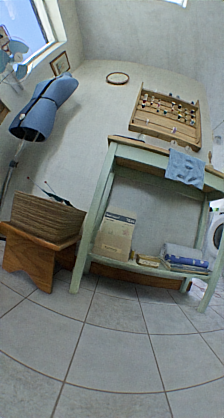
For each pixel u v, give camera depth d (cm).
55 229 48.9
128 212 65.5
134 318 45.4
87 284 67.7
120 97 102.6
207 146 95.7
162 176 86.8
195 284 97.6
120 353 25.3
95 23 58.4
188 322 43.3
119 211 65.9
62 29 51.0
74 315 39.3
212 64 73.9
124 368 19.6
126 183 92.9
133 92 103.4
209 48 56.1
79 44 85.0
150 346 29.2
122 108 100.7
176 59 89.2
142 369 19.3
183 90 104.3
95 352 24.3
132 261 64.6
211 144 96.0
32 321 28.3
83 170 94.5
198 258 69.5
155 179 88.4
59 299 46.1
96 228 84.1
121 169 89.5
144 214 90.3
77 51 91.3
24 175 95.4
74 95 104.3
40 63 62.6
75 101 103.1
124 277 84.6
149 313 50.5
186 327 39.6
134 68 109.4
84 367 18.0
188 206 90.3
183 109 98.5
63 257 78.8
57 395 7.9
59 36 59.2
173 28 49.9
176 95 103.1
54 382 11.1
